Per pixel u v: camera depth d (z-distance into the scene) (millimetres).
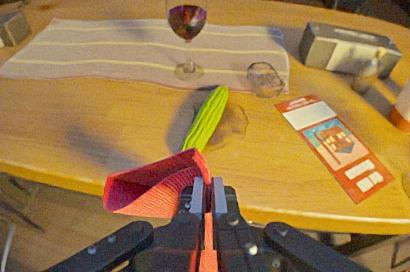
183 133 360
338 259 63
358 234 852
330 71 484
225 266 61
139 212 175
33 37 594
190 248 71
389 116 385
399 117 358
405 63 533
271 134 361
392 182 302
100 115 384
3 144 338
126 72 462
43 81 450
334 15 715
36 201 1182
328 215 274
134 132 360
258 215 297
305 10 726
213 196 105
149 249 77
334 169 316
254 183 304
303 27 631
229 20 644
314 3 3331
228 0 760
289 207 281
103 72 460
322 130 365
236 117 385
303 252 68
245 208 285
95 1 769
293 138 356
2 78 463
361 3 2544
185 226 82
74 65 482
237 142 349
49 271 58
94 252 68
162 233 85
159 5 722
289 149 342
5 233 1042
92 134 356
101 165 319
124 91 427
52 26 626
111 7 720
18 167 319
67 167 315
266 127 371
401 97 349
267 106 404
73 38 572
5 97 418
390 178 304
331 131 364
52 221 1114
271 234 77
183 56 506
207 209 120
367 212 274
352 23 680
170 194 158
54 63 491
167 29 594
